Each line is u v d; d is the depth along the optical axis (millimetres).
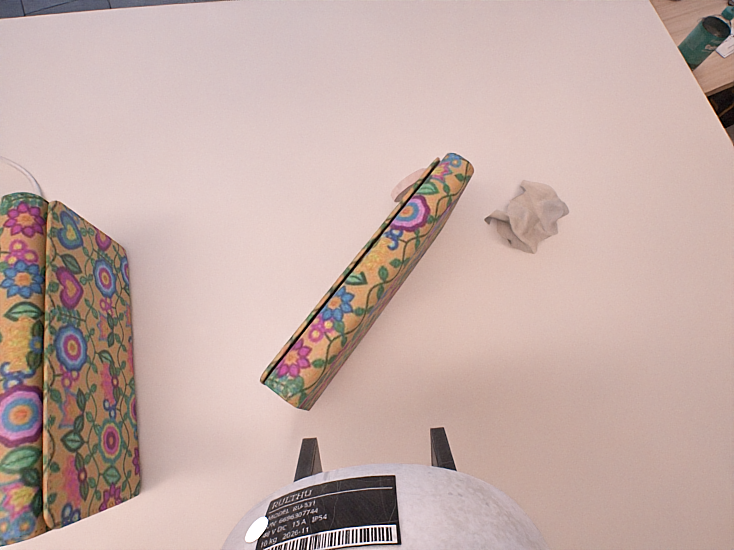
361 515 68
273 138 366
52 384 199
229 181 348
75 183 337
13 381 188
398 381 299
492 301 326
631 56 437
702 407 307
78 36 394
